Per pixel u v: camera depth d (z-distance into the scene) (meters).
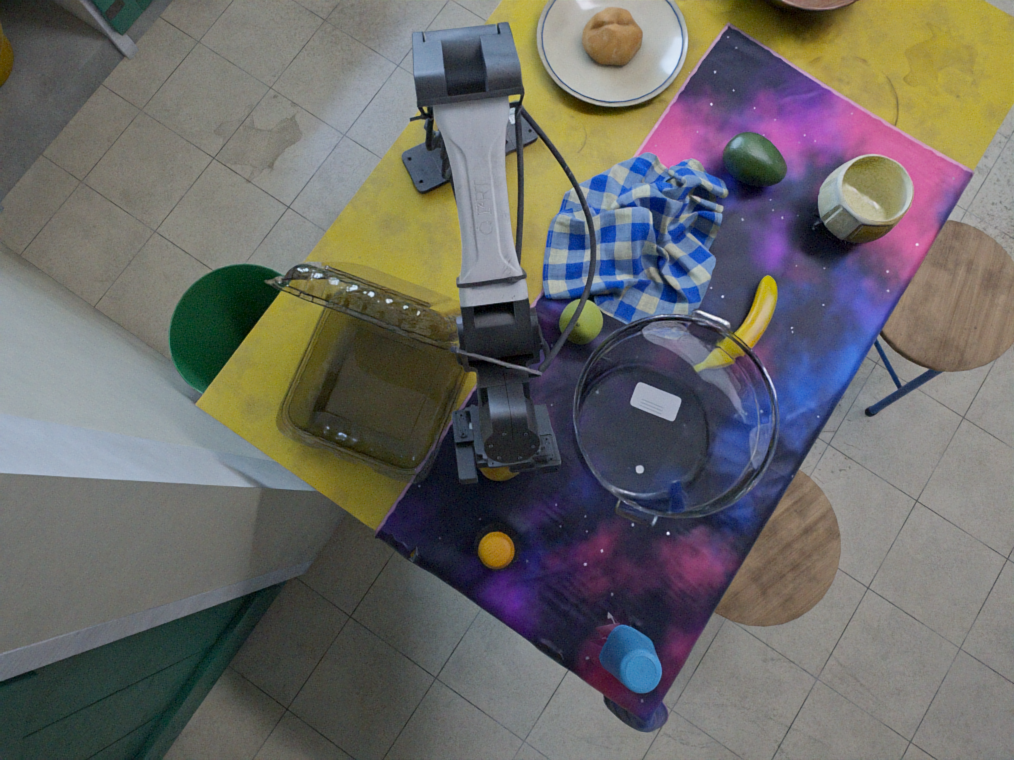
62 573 0.631
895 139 1.014
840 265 0.981
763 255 0.982
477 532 0.914
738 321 0.965
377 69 1.846
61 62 1.756
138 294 1.735
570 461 0.928
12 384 0.686
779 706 1.576
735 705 1.576
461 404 0.944
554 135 1.013
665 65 1.019
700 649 1.596
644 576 0.905
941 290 1.278
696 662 1.591
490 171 0.591
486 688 1.579
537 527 0.915
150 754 1.334
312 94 1.832
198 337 1.422
